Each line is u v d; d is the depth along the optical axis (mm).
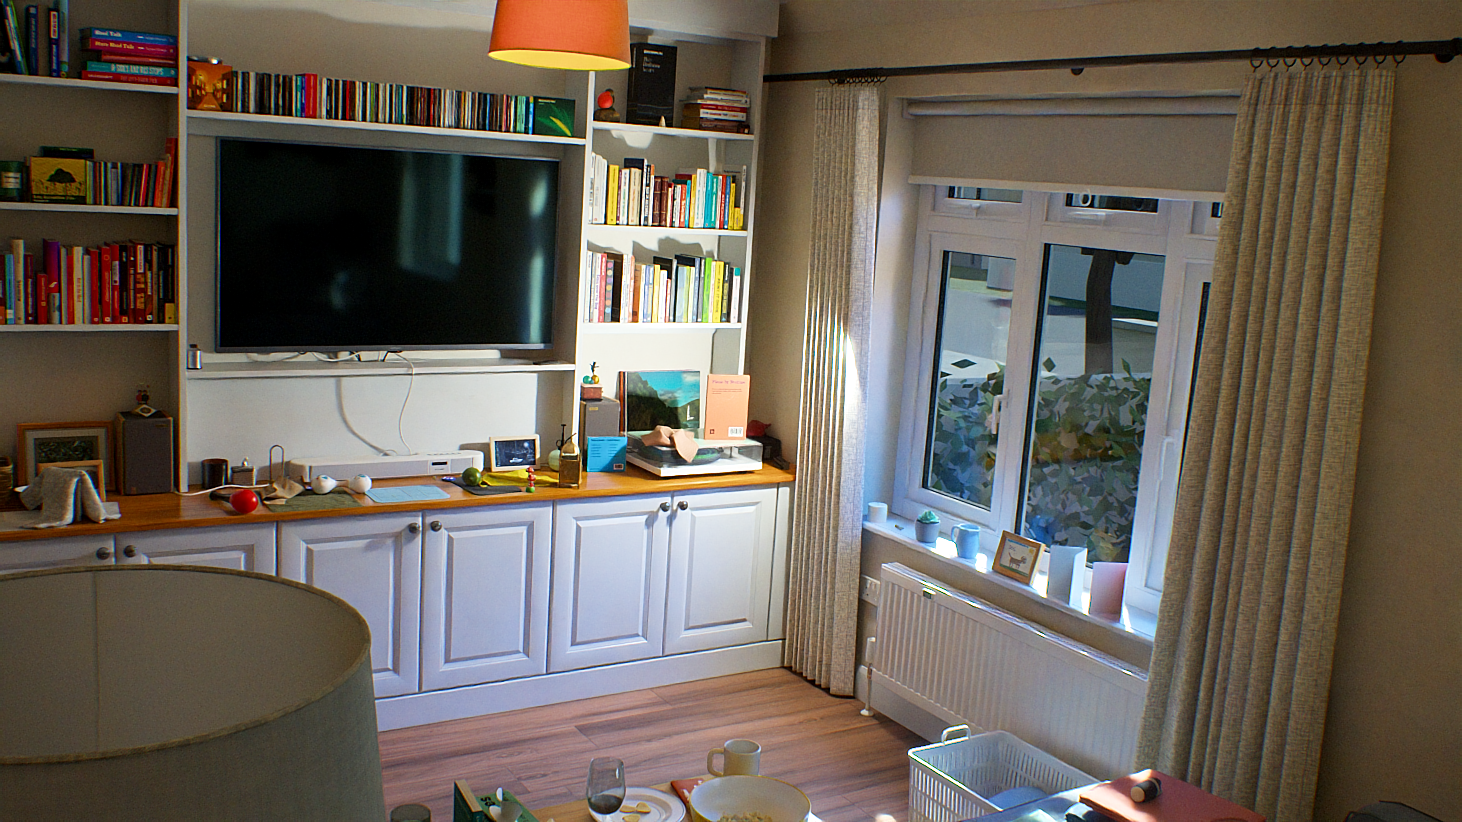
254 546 3855
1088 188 3845
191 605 854
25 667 826
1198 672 3372
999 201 4307
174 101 3871
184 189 3862
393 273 4323
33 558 3542
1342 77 2898
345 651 810
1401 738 2975
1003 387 4301
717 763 4108
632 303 4793
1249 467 3170
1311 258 2983
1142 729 3429
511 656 4374
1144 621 3709
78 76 3829
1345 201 2916
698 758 4135
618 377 4956
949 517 4525
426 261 4374
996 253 4305
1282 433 3119
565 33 3075
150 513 3761
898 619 4369
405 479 4371
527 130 4410
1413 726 2949
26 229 3830
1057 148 3952
